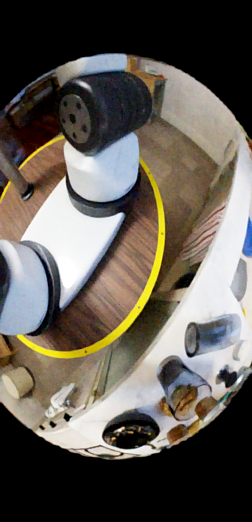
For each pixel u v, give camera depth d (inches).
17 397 25.90
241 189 14.29
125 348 27.74
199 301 12.06
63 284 10.31
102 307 11.74
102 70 3.59
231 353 10.42
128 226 12.88
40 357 42.92
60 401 17.75
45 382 40.74
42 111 74.04
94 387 21.32
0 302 4.72
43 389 39.95
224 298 11.87
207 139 50.48
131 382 10.99
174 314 12.84
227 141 39.11
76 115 5.22
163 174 54.06
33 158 15.50
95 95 3.89
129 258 12.37
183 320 11.85
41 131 65.90
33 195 14.17
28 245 9.92
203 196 51.79
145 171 13.99
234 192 14.15
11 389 25.93
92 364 42.39
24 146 64.55
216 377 9.74
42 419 23.25
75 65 2.58
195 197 51.74
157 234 12.64
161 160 55.58
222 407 7.77
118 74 4.09
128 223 12.94
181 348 11.35
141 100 5.28
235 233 13.07
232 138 34.23
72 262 10.58
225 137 38.49
